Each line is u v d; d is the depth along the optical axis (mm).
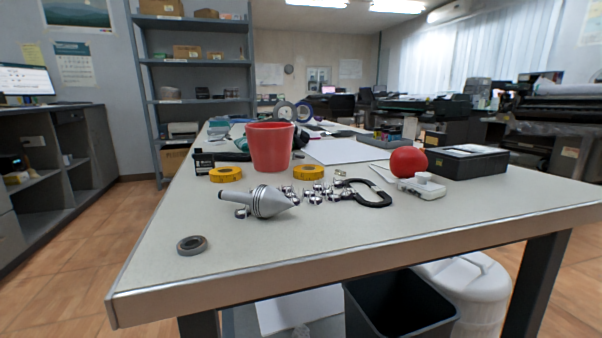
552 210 349
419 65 6304
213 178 480
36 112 1695
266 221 331
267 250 269
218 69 2939
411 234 295
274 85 7684
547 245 449
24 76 2215
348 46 8072
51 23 2431
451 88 5501
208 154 514
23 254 1564
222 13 2799
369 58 8372
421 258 300
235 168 515
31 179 1708
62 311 1191
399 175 448
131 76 2726
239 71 3007
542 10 3845
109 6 2514
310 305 920
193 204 387
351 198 399
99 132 2536
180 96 2719
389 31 7370
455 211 350
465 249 317
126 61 2678
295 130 738
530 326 495
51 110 1838
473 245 320
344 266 270
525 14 4060
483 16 4707
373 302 767
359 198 384
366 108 4193
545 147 1856
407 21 6624
